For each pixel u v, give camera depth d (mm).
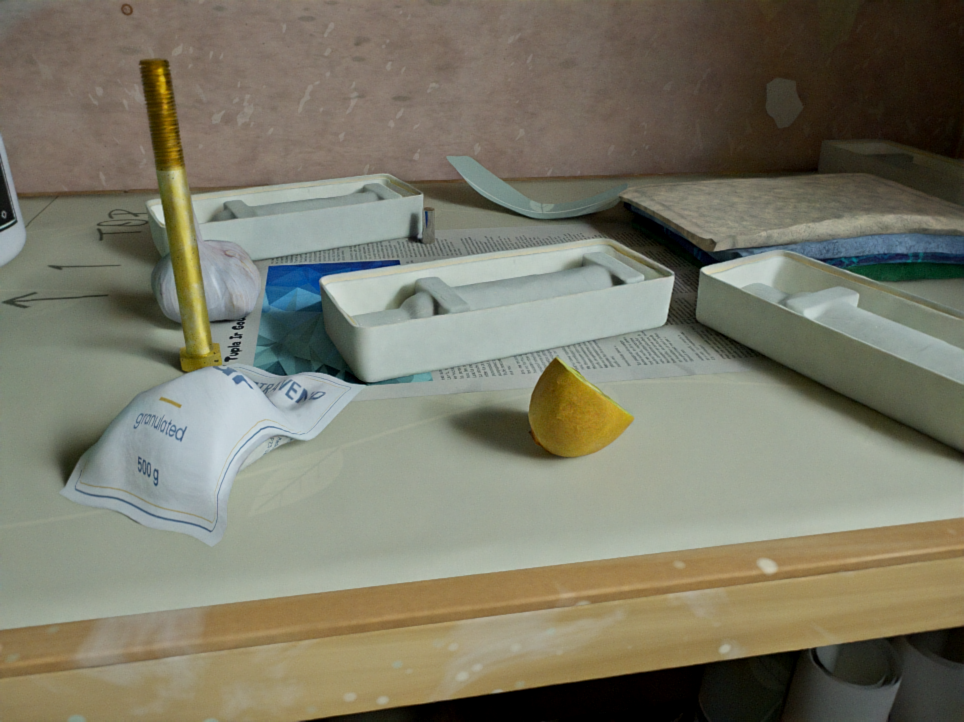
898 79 817
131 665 242
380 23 703
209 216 579
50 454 330
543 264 481
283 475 319
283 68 705
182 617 249
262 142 730
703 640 284
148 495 295
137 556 274
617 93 770
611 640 276
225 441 296
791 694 597
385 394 379
